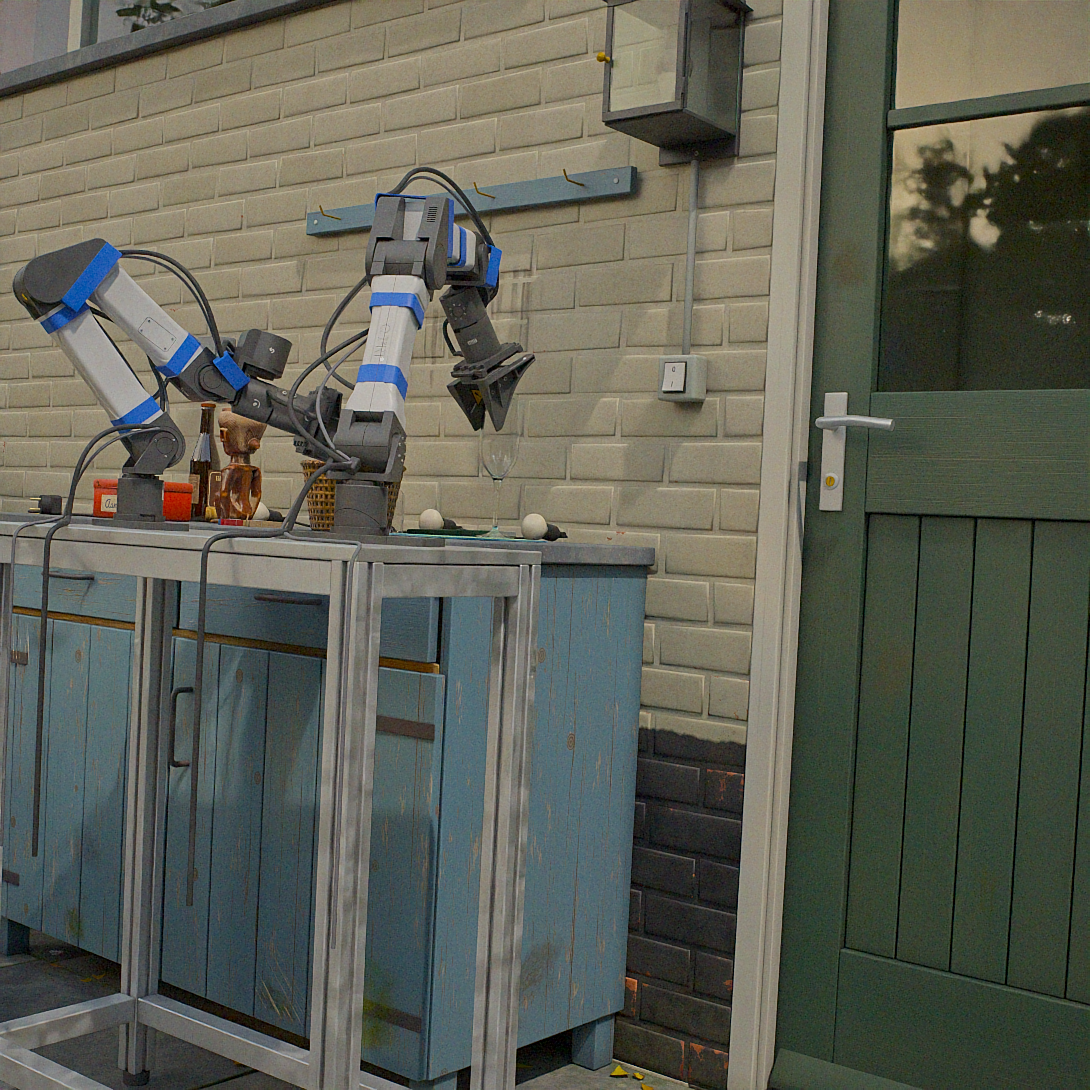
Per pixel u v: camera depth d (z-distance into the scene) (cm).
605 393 246.3
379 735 209.2
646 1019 237.5
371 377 177.6
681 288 236.6
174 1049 235.0
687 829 233.4
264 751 225.3
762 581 225.8
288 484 296.2
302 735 219.6
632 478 242.0
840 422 215.5
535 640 177.9
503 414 216.4
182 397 319.3
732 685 228.8
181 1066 227.9
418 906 203.6
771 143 226.6
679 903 234.1
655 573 238.9
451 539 204.9
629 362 243.0
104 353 195.5
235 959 228.5
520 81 259.5
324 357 185.2
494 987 176.0
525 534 230.9
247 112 307.8
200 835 234.6
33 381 358.1
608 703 232.5
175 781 239.0
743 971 226.1
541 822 220.9
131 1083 218.7
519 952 178.2
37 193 358.9
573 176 248.5
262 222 303.7
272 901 223.1
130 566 176.8
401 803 206.1
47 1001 254.0
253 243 305.2
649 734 238.9
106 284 194.8
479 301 213.2
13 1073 190.2
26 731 267.8
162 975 240.3
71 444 346.3
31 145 362.0
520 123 259.3
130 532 176.7
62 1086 183.5
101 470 338.5
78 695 257.3
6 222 367.8
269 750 224.3
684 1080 232.8
